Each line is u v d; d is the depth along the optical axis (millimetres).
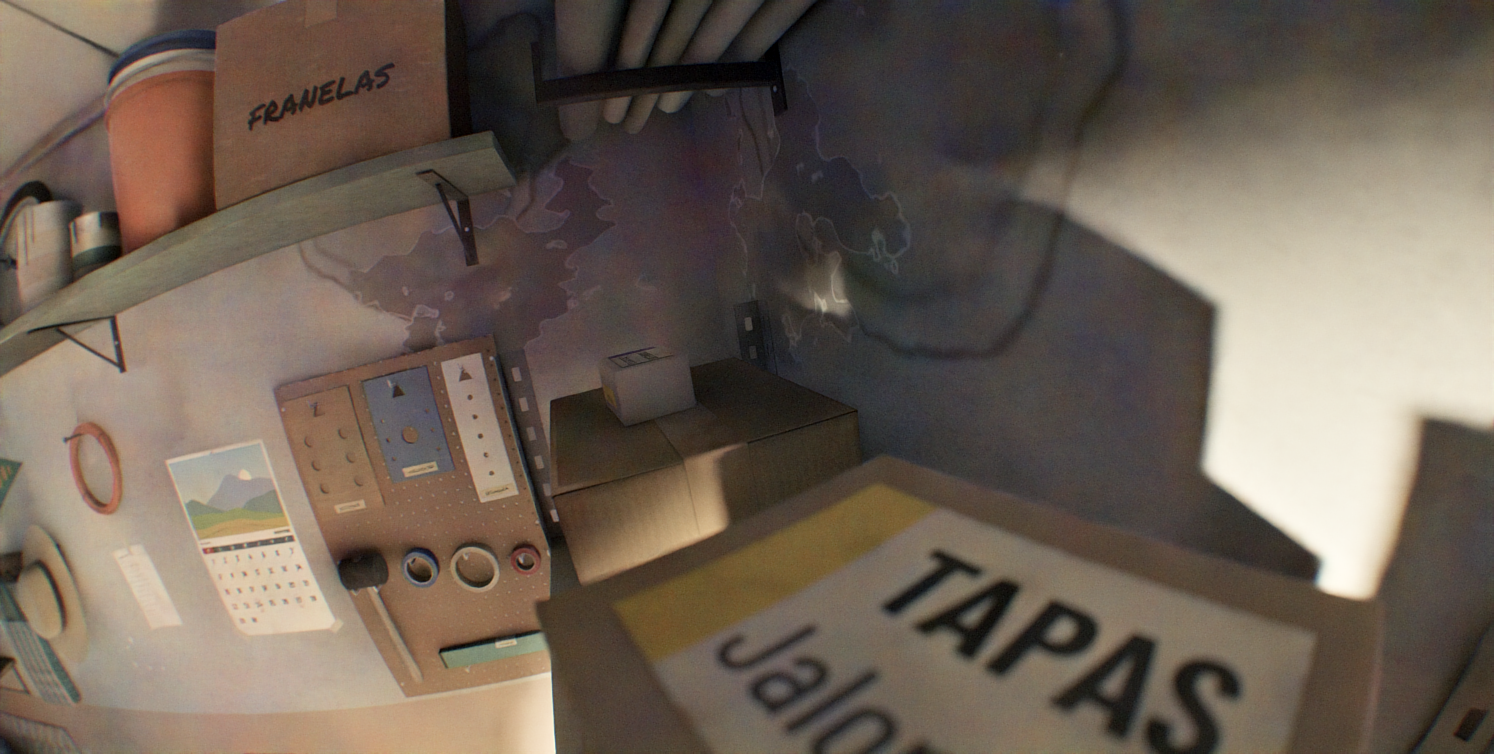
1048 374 302
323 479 729
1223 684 64
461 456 833
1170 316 213
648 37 420
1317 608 67
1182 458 216
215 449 648
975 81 297
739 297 870
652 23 391
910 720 82
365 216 683
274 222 507
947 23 302
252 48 393
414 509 809
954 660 95
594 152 862
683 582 139
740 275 840
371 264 747
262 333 676
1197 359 202
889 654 101
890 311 461
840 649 105
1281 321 156
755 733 85
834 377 597
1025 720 75
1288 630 66
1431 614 78
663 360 468
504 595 890
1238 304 176
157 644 570
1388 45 76
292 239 640
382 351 775
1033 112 263
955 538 139
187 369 609
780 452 394
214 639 650
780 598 127
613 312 918
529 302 861
